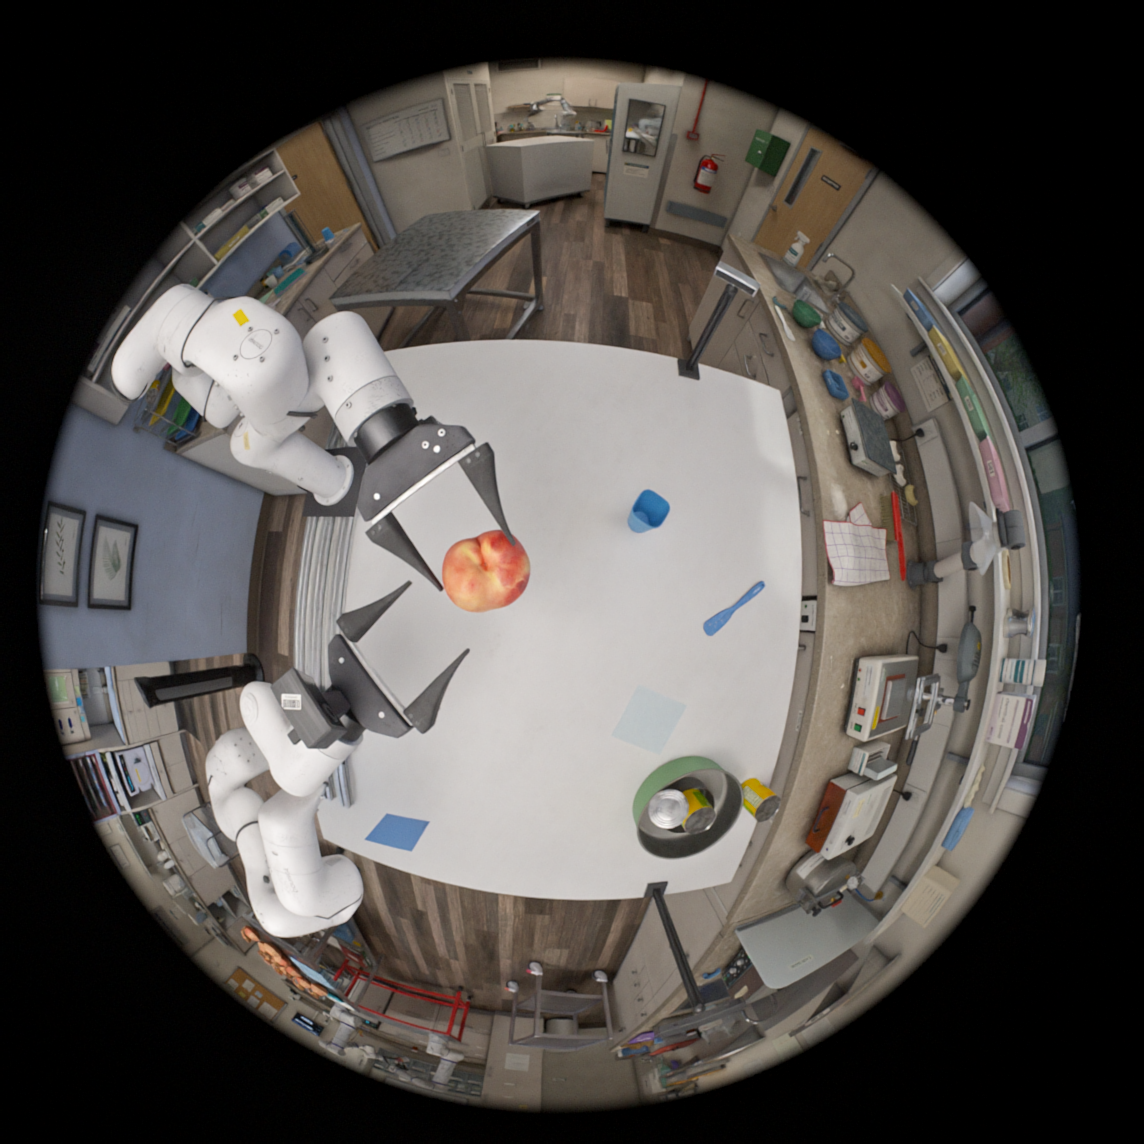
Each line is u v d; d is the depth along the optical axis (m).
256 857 0.209
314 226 0.982
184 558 0.877
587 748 0.625
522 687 0.634
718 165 0.674
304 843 0.219
